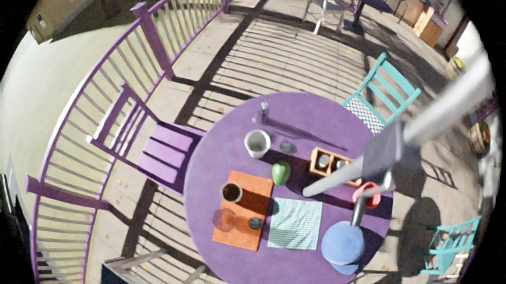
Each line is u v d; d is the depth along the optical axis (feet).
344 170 1.222
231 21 7.615
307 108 2.818
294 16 7.867
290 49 6.727
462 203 3.754
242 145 2.598
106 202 4.294
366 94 5.912
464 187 4.048
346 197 2.279
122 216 4.364
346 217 2.170
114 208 4.442
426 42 8.637
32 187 1.565
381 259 3.688
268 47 6.759
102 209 4.085
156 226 4.318
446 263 1.903
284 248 2.058
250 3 8.455
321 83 6.043
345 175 1.208
